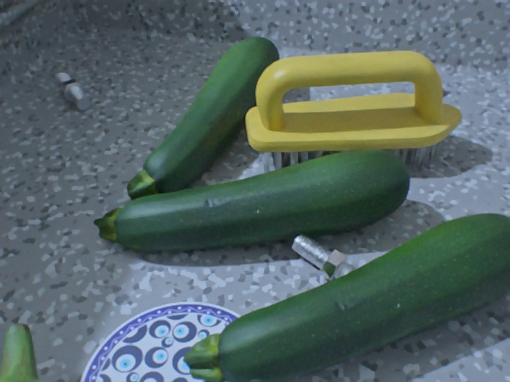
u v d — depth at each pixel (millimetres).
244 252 330
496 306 299
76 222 350
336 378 265
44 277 315
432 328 288
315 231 319
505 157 402
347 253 329
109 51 536
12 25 476
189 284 311
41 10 513
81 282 312
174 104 460
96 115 447
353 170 310
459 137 422
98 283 311
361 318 244
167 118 443
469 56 495
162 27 553
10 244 335
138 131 429
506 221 283
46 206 362
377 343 250
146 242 310
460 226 279
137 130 430
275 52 439
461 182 380
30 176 386
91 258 326
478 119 442
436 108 369
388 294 251
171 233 306
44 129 431
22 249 332
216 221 305
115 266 321
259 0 508
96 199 367
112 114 448
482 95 471
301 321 239
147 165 348
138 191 341
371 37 506
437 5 472
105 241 337
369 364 271
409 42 500
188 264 322
